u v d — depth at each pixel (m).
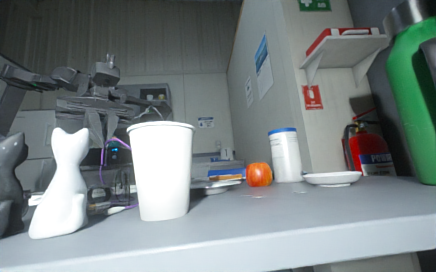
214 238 0.128
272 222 0.153
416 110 0.274
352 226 0.133
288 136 0.543
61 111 0.369
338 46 0.786
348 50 0.820
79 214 0.177
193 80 2.937
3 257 0.129
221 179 0.639
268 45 1.243
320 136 0.881
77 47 2.885
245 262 0.122
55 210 0.168
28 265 0.113
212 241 0.124
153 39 3.029
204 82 2.947
